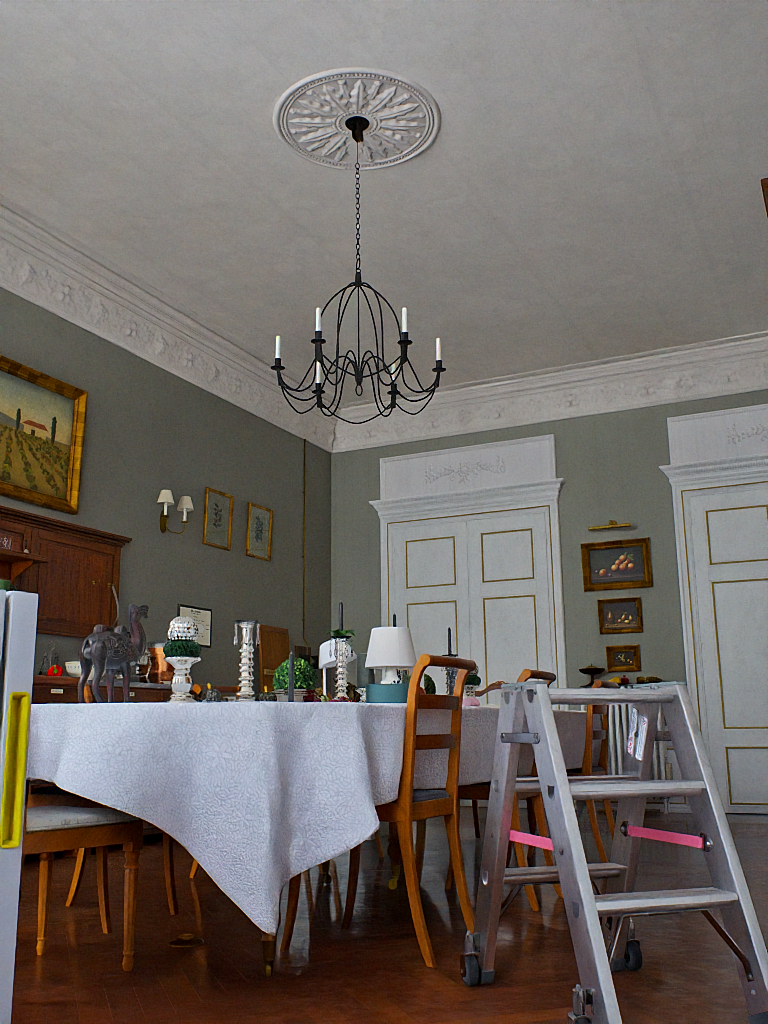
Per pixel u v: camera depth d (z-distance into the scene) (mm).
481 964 2577
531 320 7467
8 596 1361
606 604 8149
